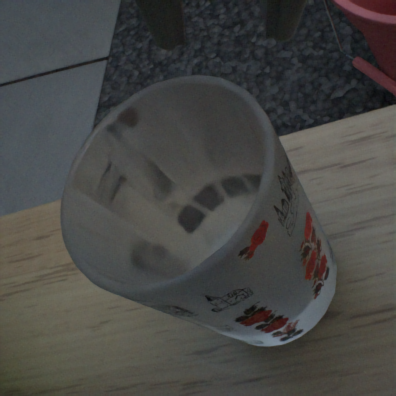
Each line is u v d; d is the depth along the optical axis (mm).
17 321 228
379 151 196
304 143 208
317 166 203
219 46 1295
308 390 176
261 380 183
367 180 194
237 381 186
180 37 80
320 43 1195
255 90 1214
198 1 1372
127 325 208
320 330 182
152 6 74
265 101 1195
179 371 194
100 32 1462
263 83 1213
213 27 1323
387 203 188
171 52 1343
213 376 189
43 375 214
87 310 217
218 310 148
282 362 182
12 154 1422
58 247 233
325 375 176
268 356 185
